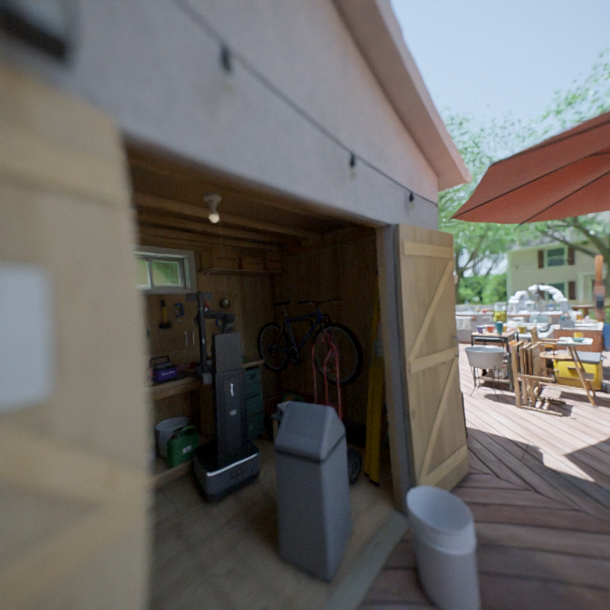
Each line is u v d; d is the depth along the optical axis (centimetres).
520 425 336.7
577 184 282.9
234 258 335.5
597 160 257.8
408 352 198.5
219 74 106.1
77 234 70.9
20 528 65.0
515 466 262.2
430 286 219.6
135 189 196.7
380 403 230.5
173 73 95.0
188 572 181.1
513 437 309.6
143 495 80.8
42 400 66.1
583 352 486.2
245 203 226.4
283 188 125.7
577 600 164.0
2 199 63.3
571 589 168.5
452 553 149.0
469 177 263.9
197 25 101.7
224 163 105.6
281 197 135.4
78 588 72.2
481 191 236.2
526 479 246.2
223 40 98.4
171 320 307.7
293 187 130.1
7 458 62.6
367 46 167.1
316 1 143.7
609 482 248.8
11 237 63.7
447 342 235.4
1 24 63.3
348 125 161.4
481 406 387.7
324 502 164.5
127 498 77.4
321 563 167.0
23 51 73.4
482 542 189.4
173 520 220.6
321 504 165.0
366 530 196.6
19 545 65.2
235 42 111.5
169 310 306.5
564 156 218.9
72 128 72.1
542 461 270.6
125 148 93.5
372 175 179.3
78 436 70.4
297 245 362.1
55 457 67.3
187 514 224.3
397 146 202.7
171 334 307.4
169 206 213.0
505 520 205.8
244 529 204.4
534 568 176.6
